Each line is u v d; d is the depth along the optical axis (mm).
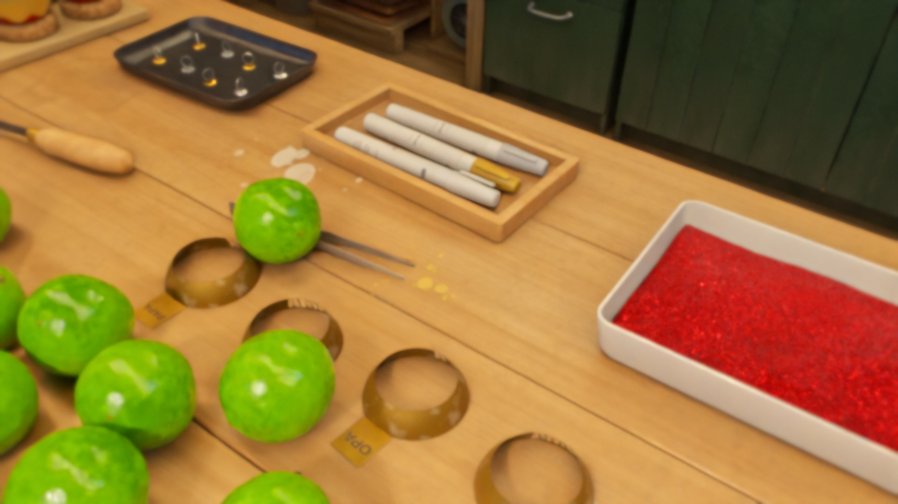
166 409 373
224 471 392
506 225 536
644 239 548
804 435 399
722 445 413
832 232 560
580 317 485
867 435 403
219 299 482
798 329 466
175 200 570
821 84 1902
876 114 1863
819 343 456
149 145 627
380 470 395
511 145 623
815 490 393
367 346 461
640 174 613
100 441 340
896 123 1847
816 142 1985
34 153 613
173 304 483
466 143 612
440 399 431
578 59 2276
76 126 647
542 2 2247
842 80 1868
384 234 545
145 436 371
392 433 410
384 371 446
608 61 2221
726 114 2089
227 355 453
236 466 395
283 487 321
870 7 1751
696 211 534
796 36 1877
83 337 403
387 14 2716
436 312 486
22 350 452
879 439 402
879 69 1807
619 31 2160
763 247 518
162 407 372
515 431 416
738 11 1927
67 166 600
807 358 445
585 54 2253
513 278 513
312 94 700
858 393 426
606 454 406
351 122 652
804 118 1973
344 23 2857
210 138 638
